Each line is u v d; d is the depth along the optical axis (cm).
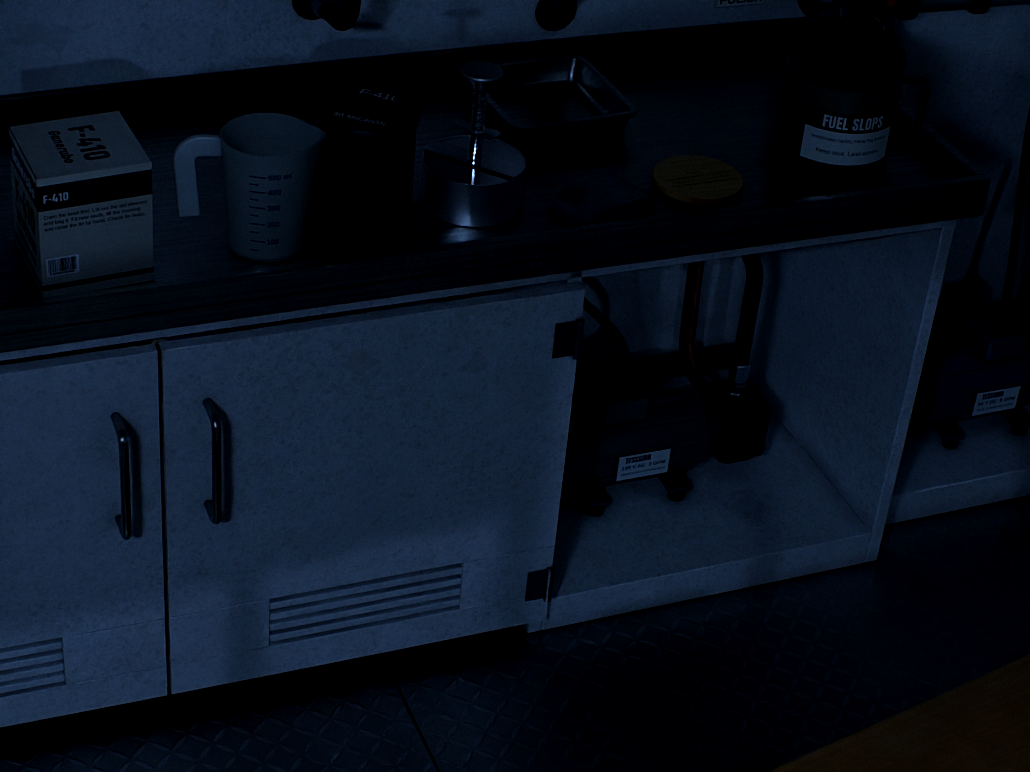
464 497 221.6
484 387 213.7
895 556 258.1
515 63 234.8
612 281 265.9
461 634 233.7
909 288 236.8
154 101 224.2
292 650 225.1
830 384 258.3
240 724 224.1
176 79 223.8
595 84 234.5
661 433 251.0
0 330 186.3
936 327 293.3
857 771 87.7
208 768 218.1
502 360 212.6
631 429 249.7
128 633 214.7
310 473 211.6
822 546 251.5
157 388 198.1
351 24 213.6
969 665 241.8
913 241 234.4
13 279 194.7
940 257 230.6
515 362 213.4
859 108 215.6
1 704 213.8
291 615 222.1
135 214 191.3
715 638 242.4
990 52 267.7
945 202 221.8
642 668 237.0
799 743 228.6
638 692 233.6
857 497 255.9
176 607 215.2
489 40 236.4
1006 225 287.3
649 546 248.0
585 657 237.9
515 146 225.2
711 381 265.5
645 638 241.5
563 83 238.1
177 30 220.7
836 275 252.6
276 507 212.5
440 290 206.6
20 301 186.6
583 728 228.0
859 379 251.1
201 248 202.1
